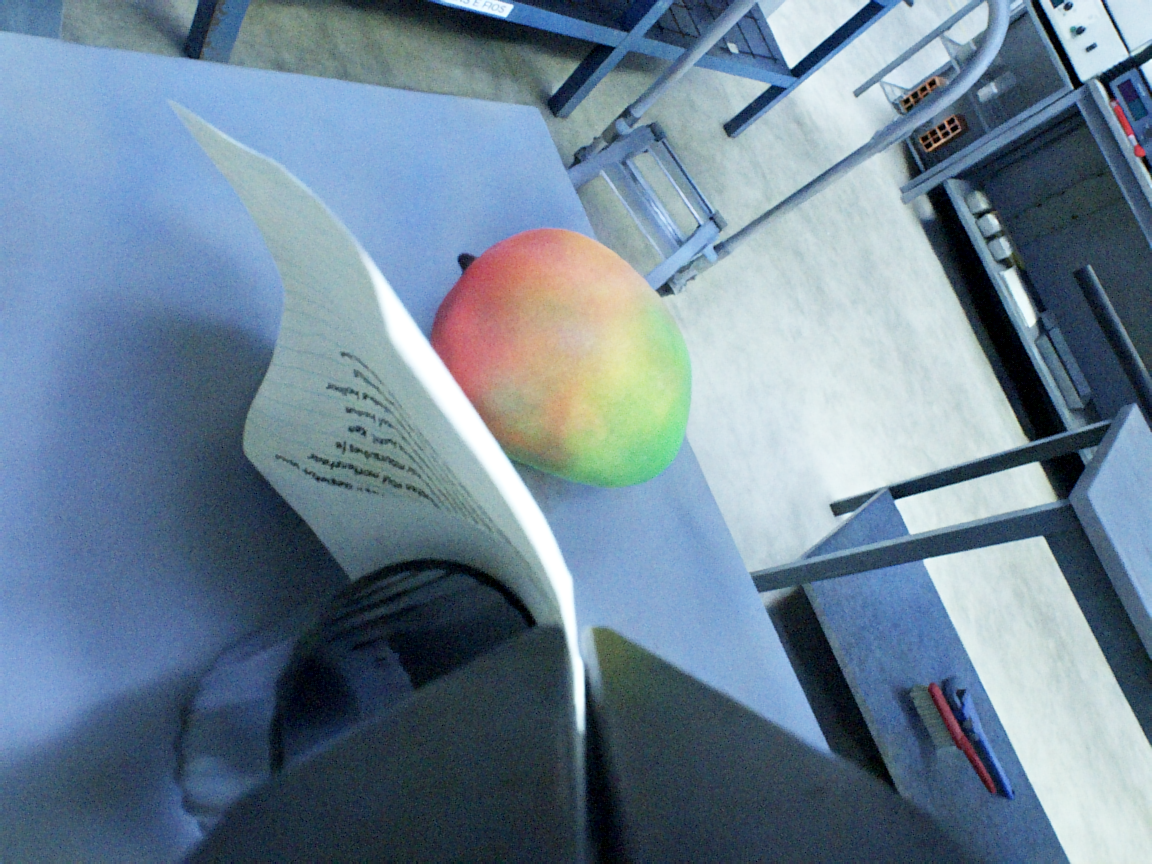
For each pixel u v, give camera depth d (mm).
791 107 3093
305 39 1455
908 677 1729
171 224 247
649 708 74
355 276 132
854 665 1600
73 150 234
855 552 1461
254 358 249
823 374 2427
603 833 61
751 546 1834
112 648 195
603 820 60
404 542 186
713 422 1915
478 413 251
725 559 377
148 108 256
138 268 234
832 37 2262
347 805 52
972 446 3091
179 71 269
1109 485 1238
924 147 3716
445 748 62
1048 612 2983
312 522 206
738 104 2742
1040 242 3869
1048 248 3852
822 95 3408
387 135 326
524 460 270
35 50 238
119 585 201
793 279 2530
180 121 262
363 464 246
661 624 331
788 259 2560
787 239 2612
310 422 247
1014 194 3897
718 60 2015
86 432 209
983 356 3625
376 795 54
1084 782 2625
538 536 86
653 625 327
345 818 50
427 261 315
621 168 1554
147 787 190
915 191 3579
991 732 1898
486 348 242
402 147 329
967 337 3566
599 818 64
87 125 240
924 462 2711
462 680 79
